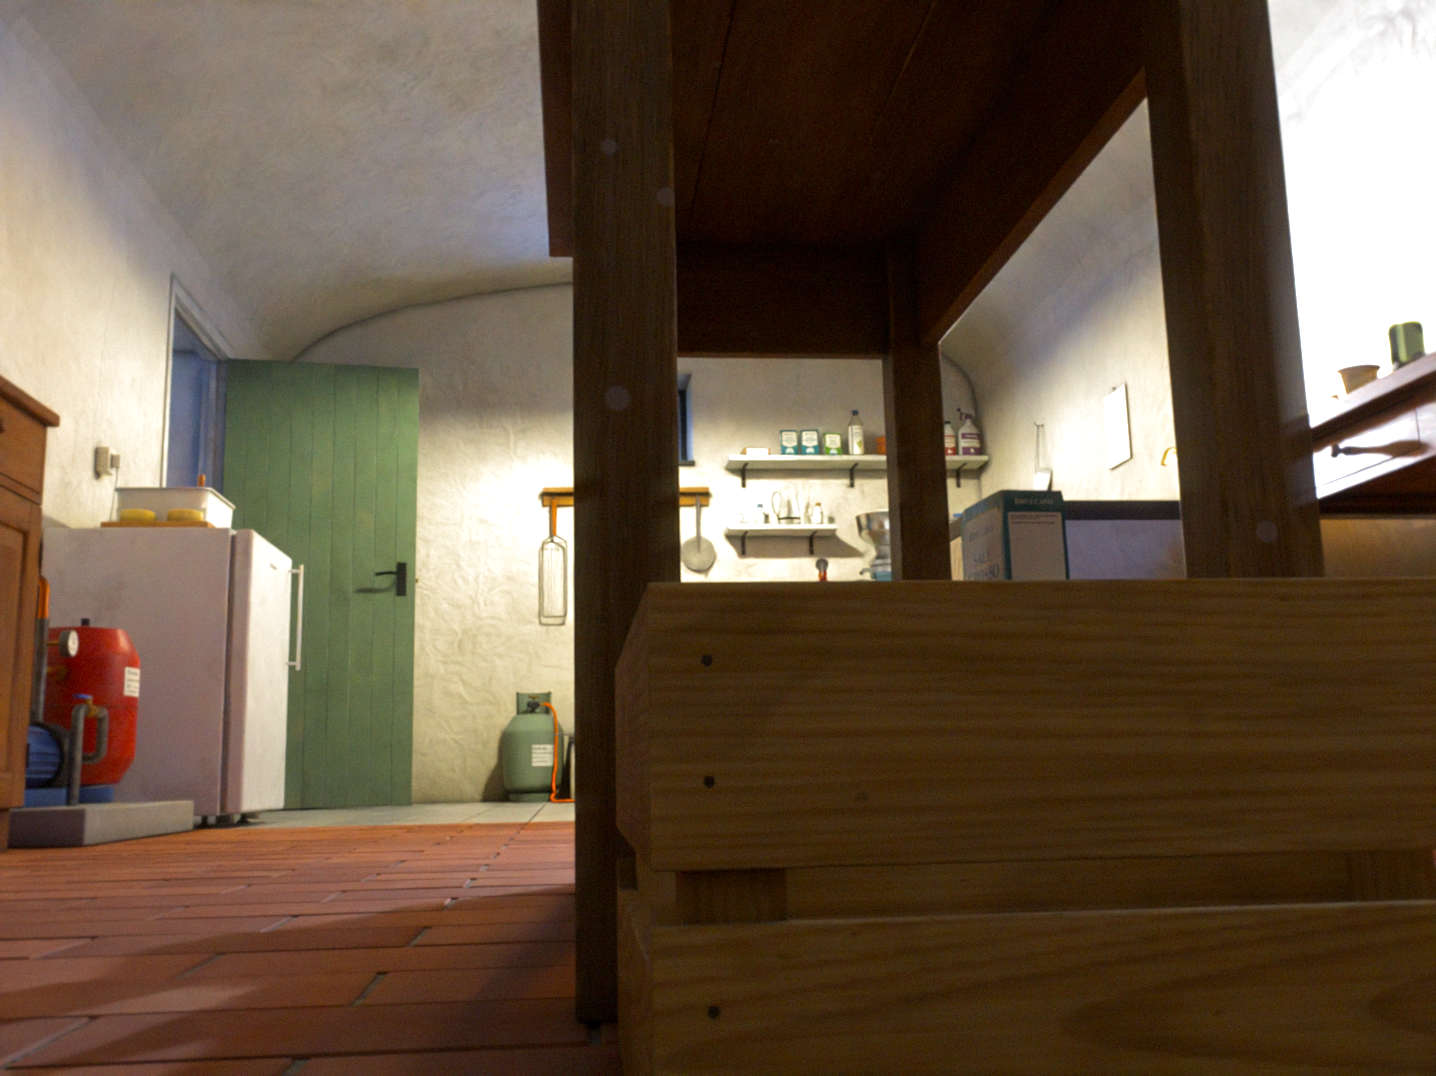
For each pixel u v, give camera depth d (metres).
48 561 3.820
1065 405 5.992
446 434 7.014
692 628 0.366
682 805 0.358
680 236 1.629
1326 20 3.849
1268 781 0.375
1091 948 0.362
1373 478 2.736
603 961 0.714
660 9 0.812
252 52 4.472
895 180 1.486
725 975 0.352
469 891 1.546
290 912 1.340
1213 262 0.819
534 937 1.092
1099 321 5.602
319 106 4.940
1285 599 0.385
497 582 6.907
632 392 0.769
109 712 3.379
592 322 0.774
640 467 0.762
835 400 7.253
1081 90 1.098
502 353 7.116
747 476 7.132
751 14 1.154
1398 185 3.570
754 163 1.437
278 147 5.087
